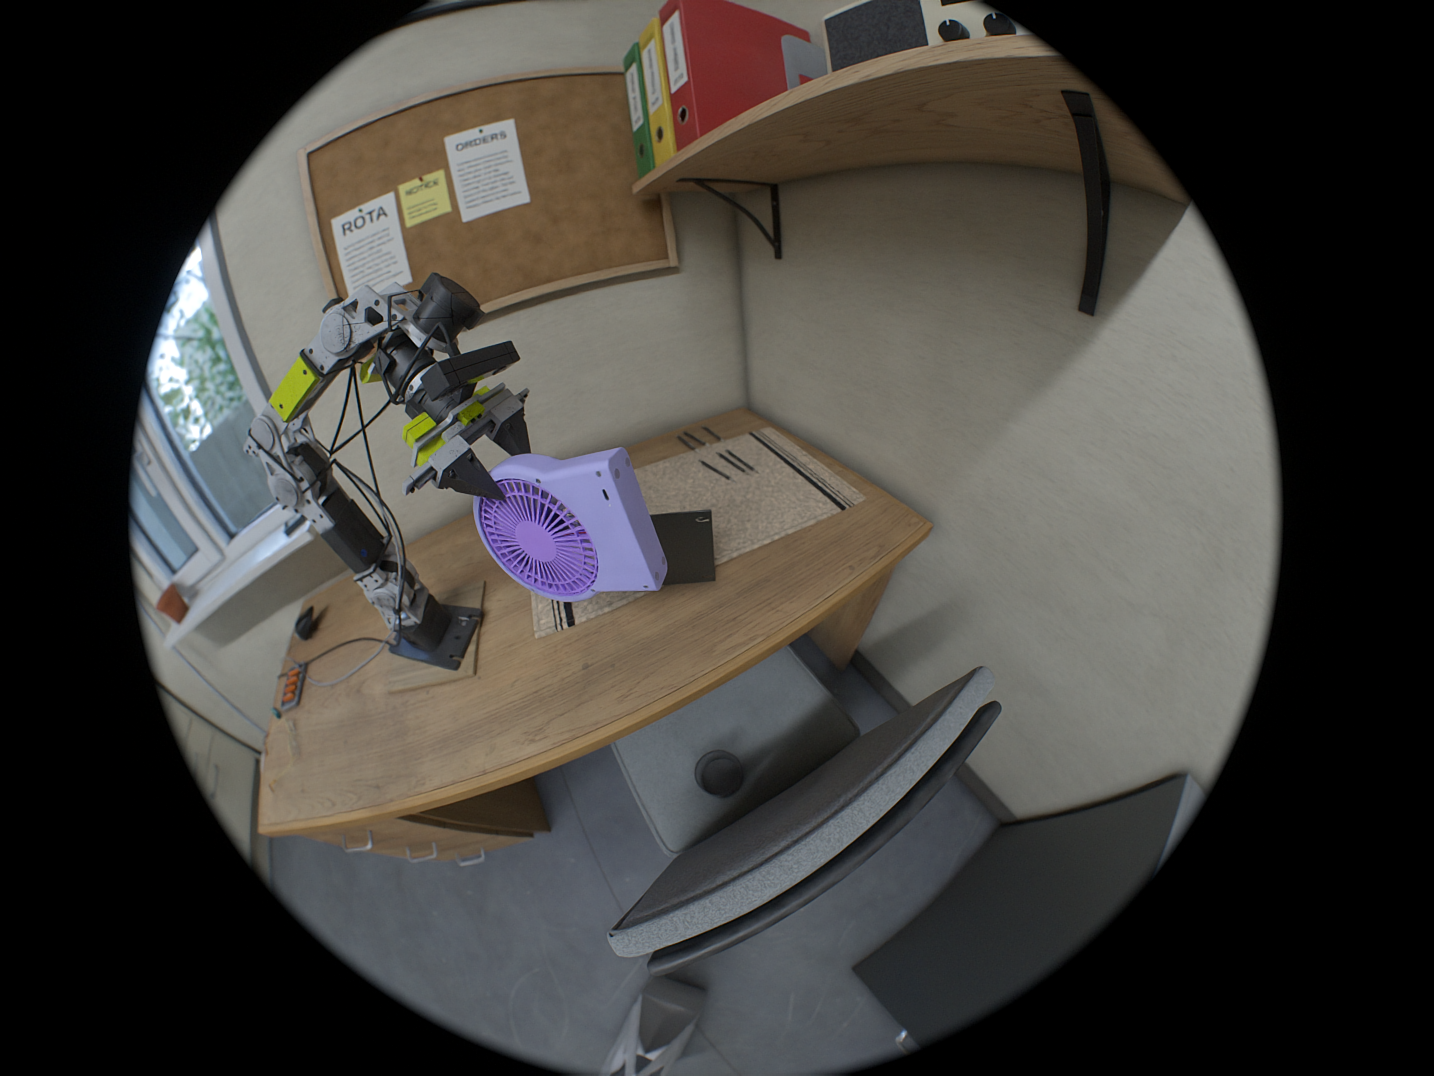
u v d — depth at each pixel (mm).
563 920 509
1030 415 371
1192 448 145
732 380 1018
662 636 502
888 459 684
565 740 381
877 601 809
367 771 295
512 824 603
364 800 255
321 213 240
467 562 663
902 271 455
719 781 529
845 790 219
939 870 517
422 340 245
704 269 777
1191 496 157
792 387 871
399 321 222
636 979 375
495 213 463
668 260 702
